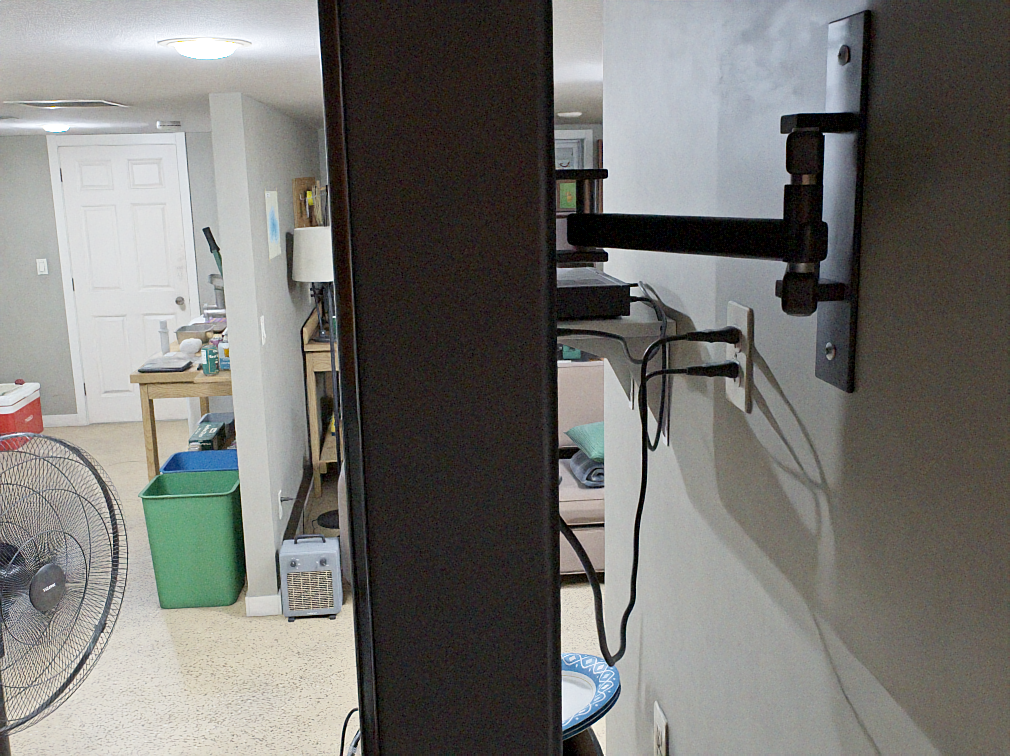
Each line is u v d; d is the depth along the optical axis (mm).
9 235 7273
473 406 330
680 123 1304
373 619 346
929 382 705
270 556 4213
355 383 328
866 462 809
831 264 845
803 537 948
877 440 788
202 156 7301
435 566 341
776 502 1015
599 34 2387
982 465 644
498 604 344
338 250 319
